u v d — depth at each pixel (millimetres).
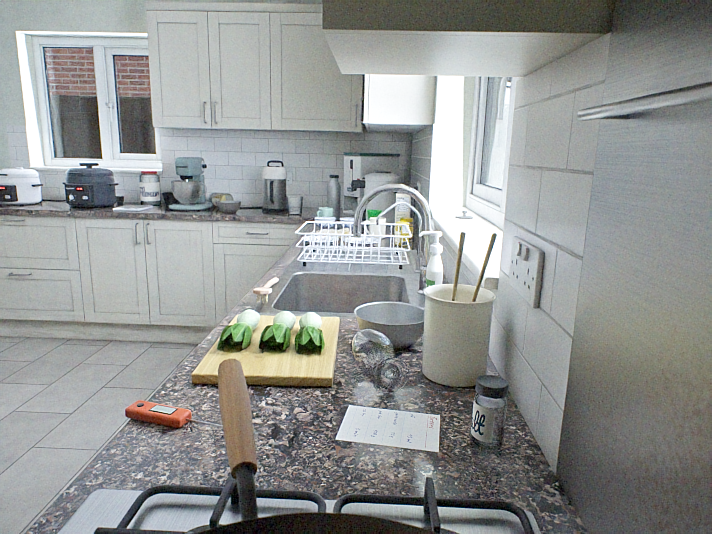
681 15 424
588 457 574
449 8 563
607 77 557
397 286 1741
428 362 937
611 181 539
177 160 3356
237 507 588
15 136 3801
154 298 3418
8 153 3839
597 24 560
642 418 463
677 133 424
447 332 896
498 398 707
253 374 905
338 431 765
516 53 680
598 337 558
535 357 769
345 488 636
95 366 3139
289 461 688
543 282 744
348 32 584
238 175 3794
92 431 2424
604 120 561
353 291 1760
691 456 392
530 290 773
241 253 3324
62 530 547
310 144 3722
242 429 433
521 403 832
